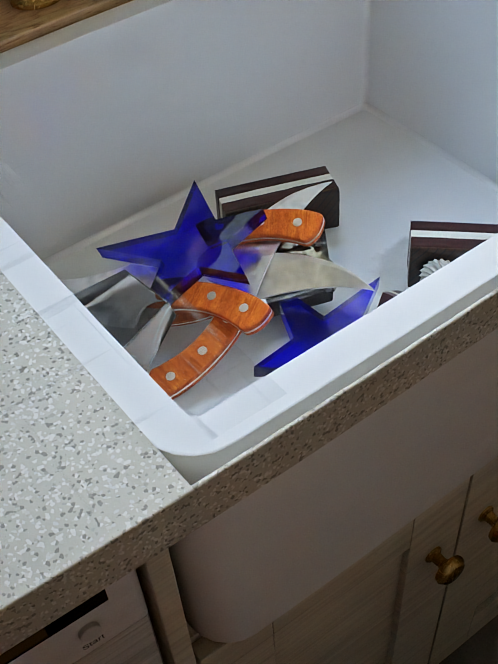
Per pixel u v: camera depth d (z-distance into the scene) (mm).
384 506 721
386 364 548
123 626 627
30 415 535
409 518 771
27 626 473
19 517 488
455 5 950
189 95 978
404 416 647
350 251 973
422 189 1037
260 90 1036
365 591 879
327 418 539
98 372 568
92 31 861
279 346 887
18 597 455
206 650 729
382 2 1038
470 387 689
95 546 474
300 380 556
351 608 883
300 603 777
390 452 668
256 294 872
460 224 913
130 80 920
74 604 488
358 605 890
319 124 1125
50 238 972
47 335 578
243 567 631
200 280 954
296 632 832
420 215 1007
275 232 881
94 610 591
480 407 725
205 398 849
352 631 924
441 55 1004
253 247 897
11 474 507
